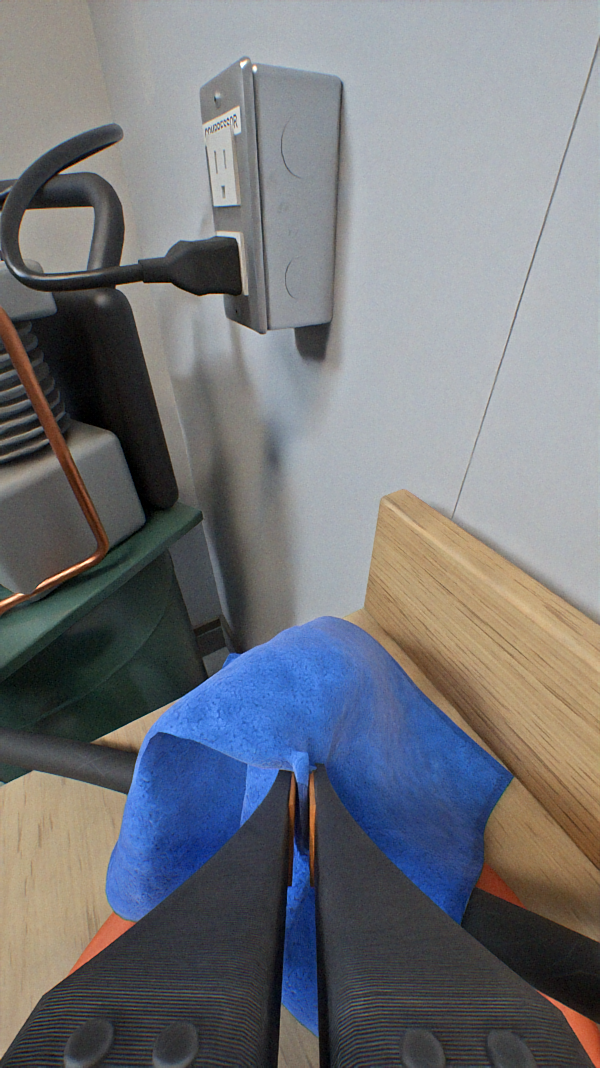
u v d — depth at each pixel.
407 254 0.175
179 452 0.815
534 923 0.096
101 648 0.406
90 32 0.450
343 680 0.128
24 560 0.312
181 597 0.578
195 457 0.756
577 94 0.107
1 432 0.292
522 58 0.115
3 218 0.184
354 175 0.187
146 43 0.337
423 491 0.218
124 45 0.383
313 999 0.095
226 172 0.187
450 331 0.169
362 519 0.286
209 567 1.047
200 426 0.635
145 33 0.333
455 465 0.191
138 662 0.451
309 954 0.100
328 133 0.181
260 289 0.205
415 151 0.155
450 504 0.203
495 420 0.165
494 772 0.175
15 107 0.455
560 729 0.142
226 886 0.059
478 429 0.173
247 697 0.112
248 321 0.226
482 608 0.157
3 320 0.226
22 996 0.126
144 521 0.417
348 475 0.282
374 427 0.237
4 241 0.182
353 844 0.071
